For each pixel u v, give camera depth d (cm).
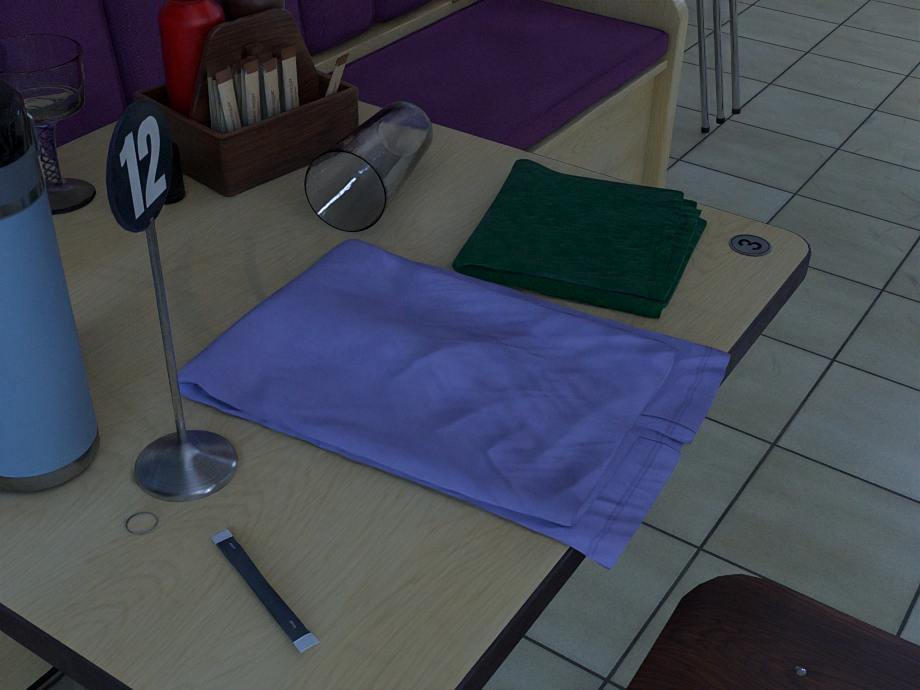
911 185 274.5
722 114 291.1
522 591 68.2
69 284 94.5
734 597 107.0
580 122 210.1
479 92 199.6
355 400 81.3
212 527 72.0
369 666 63.5
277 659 63.7
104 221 103.2
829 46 348.8
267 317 87.3
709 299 94.9
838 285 236.8
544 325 88.7
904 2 383.9
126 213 62.5
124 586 67.8
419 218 104.9
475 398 81.6
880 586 168.8
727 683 98.9
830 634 103.4
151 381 84.1
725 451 193.0
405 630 65.6
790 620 104.7
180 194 106.3
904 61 340.1
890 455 193.1
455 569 69.6
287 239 101.3
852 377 210.9
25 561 69.3
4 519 72.2
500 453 77.1
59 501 73.6
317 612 66.6
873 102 314.7
